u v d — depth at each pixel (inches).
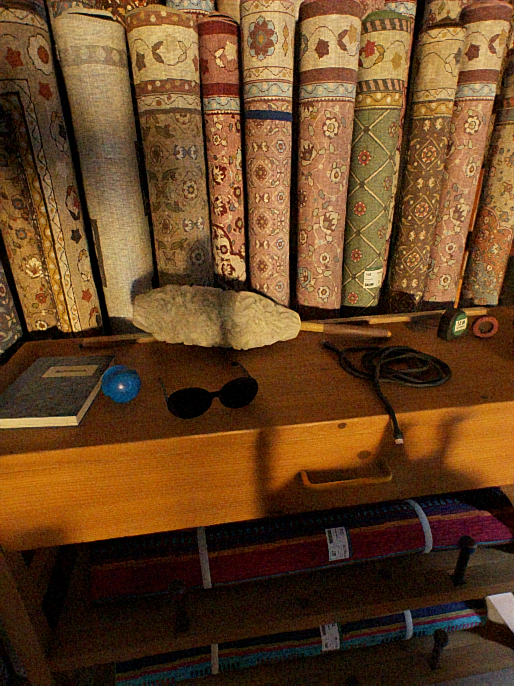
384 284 56.50
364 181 38.09
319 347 33.97
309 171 35.97
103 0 34.69
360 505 40.39
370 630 40.71
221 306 31.11
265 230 36.92
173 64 30.62
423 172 36.85
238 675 40.32
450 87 34.31
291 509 27.55
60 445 22.70
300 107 34.77
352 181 38.89
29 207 33.68
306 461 26.00
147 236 38.44
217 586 34.26
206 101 35.09
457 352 32.61
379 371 28.82
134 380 26.16
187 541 34.46
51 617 48.53
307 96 33.76
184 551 33.81
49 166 32.18
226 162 36.62
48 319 39.71
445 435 26.90
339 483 25.22
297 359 32.00
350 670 40.53
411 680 39.70
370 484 25.48
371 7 37.28
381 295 52.78
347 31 31.41
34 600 29.18
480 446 27.81
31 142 31.18
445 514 36.88
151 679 37.86
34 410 24.45
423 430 26.42
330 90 32.87
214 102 34.70
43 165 32.01
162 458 24.20
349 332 34.18
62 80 42.52
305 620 33.07
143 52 30.33
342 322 38.00
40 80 30.20
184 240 35.96
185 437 23.26
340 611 33.29
